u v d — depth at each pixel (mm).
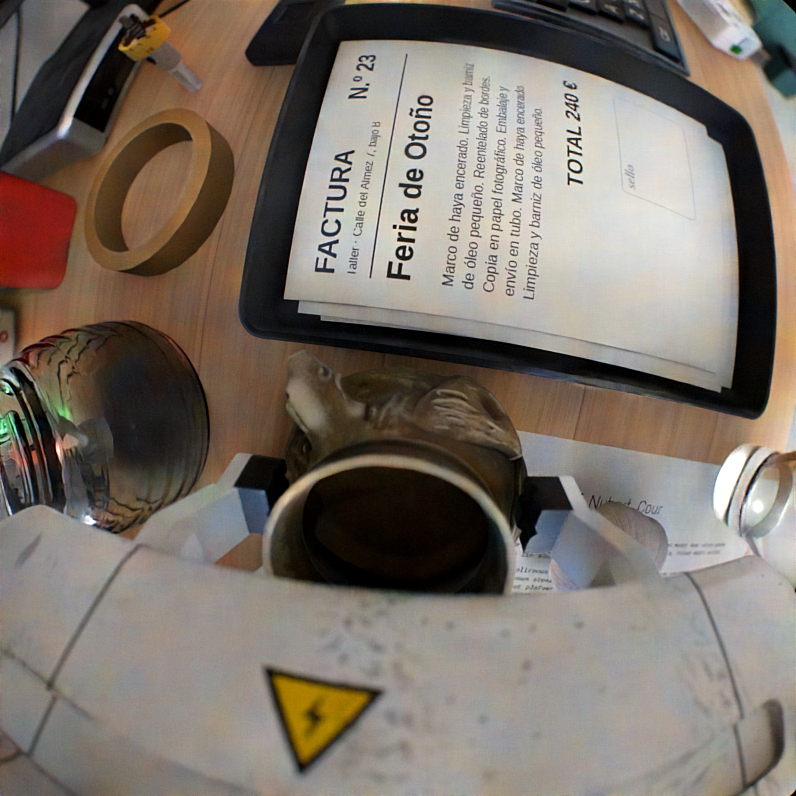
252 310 133
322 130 133
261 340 158
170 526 70
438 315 143
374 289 143
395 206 137
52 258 145
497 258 137
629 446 150
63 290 166
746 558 53
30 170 125
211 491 84
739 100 102
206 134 122
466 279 139
